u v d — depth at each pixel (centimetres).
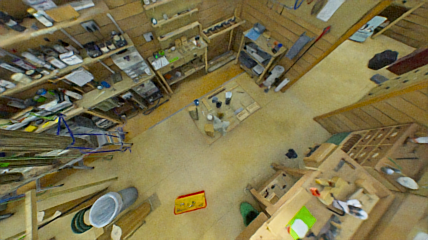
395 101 133.3
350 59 289.4
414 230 84.7
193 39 210.4
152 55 196.2
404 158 114.5
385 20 296.8
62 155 151.8
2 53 108.4
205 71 283.9
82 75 139.0
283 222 96.8
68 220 174.2
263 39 206.7
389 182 109.7
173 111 241.8
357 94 249.0
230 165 198.2
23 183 145.0
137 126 230.2
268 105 242.9
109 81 178.9
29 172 144.9
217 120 140.4
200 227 166.8
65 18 101.2
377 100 143.1
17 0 97.9
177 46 196.5
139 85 191.4
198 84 268.5
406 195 103.3
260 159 201.0
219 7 197.9
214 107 154.0
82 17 103.3
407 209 96.0
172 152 208.9
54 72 123.1
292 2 157.7
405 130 127.6
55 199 185.0
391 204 103.9
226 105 154.8
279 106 241.4
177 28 179.8
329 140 200.6
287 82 221.8
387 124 148.6
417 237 81.7
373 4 111.5
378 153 124.1
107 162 204.7
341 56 294.2
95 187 189.9
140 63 168.0
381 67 264.7
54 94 145.5
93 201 164.1
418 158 115.7
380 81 254.1
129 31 152.7
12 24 90.5
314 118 226.2
